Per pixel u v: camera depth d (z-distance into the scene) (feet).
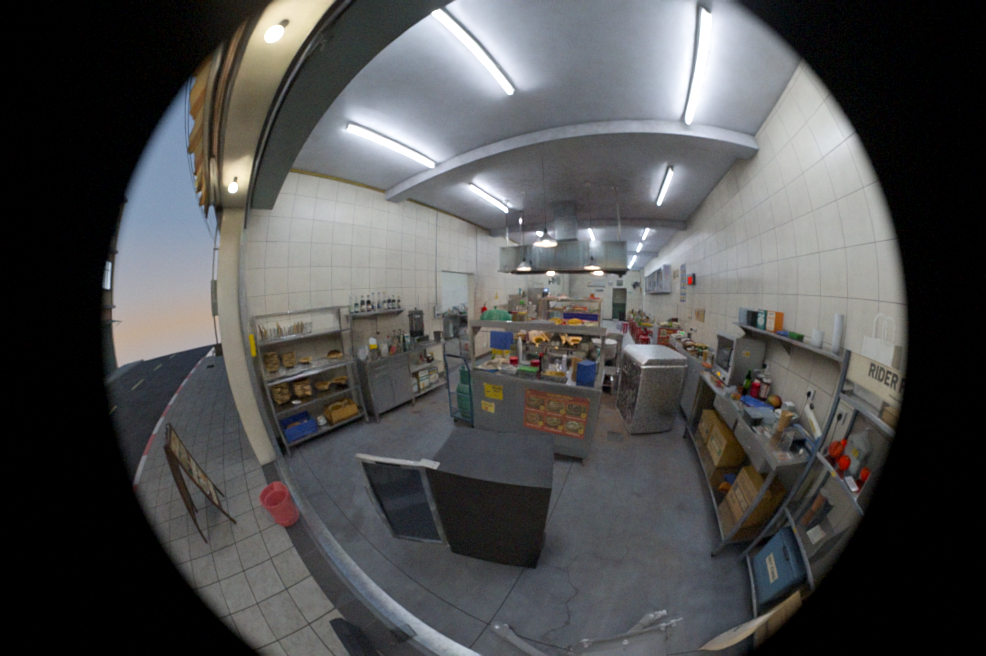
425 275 12.805
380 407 8.664
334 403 7.803
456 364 17.384
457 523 3.088
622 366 9.438
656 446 6.607
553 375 6.707
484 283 18.639
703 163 5.030
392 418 9.085
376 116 4.069
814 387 1.637
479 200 12.037
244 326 4.088
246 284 4.436
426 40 1.864
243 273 3.862
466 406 8.750
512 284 23.378
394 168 7.400
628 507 4.317
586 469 6.127
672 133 3.810
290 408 5.364
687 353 8.561
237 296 3.752
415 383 10.915
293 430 5.433
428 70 2.817
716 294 7.987
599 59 2.327
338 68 1.119
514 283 23.790
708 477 3.841
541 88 3.675
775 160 1.866
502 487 2.709
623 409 8.645
